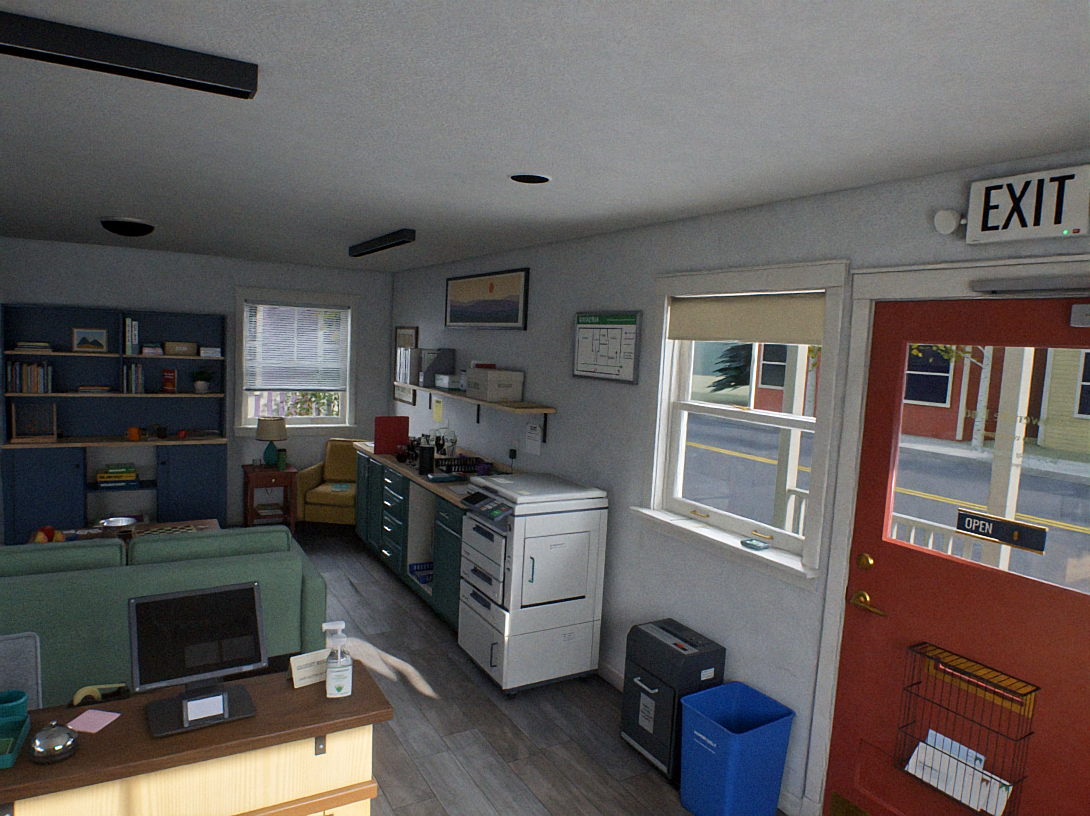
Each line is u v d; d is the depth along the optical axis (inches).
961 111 65.94
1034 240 78.13
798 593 107.68
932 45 52.50
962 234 85.79
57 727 52.42
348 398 269.51
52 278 217.54
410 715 132.70
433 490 172.26
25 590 111.71
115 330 227.16
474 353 209.01
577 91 67.14
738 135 78.00
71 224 176.96
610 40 55.36
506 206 127.20
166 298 234.46
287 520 262.48
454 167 99.90
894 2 46.50
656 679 117.24
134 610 57.45
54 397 220.57
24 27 54.82
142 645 56.79
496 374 177.83
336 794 63.77
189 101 75.28
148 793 56.27
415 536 197.51
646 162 91.76
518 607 137.33
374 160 98.02
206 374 234.86
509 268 189.58
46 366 211.39
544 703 139.89
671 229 132.81
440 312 231.78
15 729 54.86
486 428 202.18
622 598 146.56
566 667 144.89
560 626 142.95
